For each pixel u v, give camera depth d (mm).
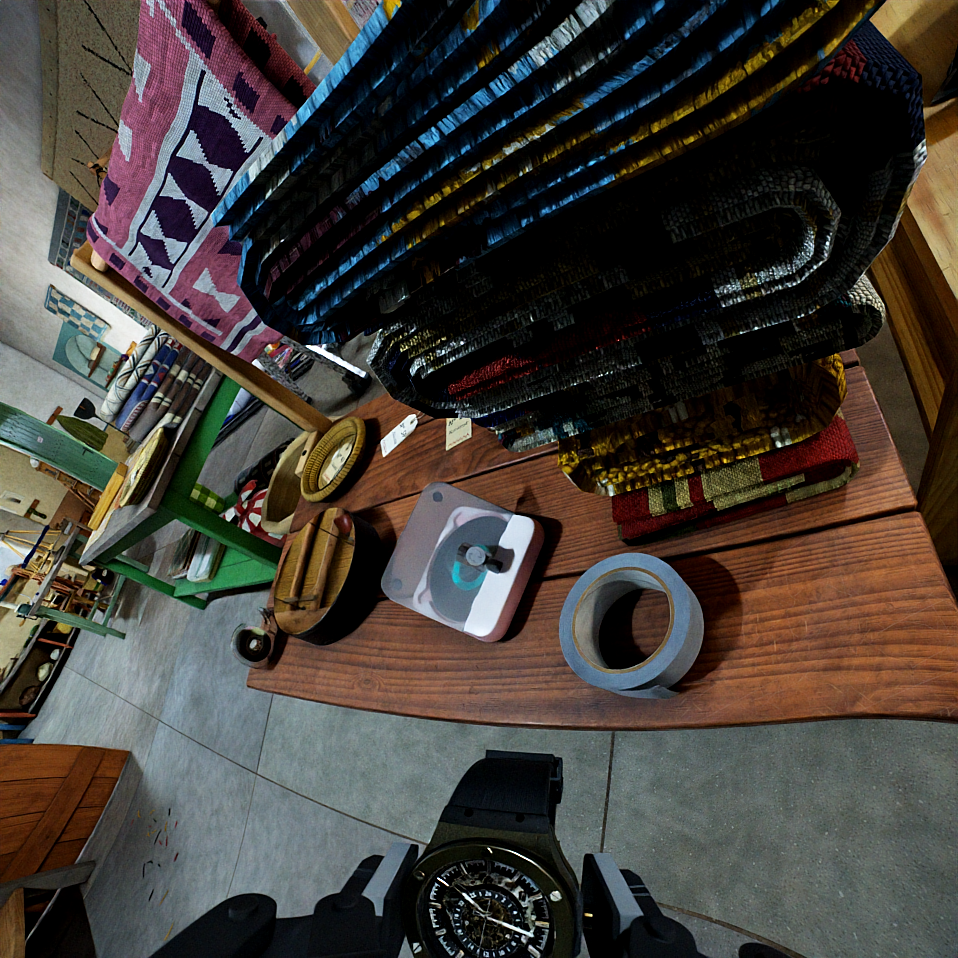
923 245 327
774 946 532
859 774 558
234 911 68
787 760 626
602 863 103
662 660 321
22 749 1917
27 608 2910
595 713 376
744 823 617
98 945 1537
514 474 574
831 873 530
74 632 5363
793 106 115
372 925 70
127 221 533
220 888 1266
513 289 195
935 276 311
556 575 474
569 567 465
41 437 5054
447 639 516
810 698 276
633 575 382
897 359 789
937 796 509
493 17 95
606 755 827
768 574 340
